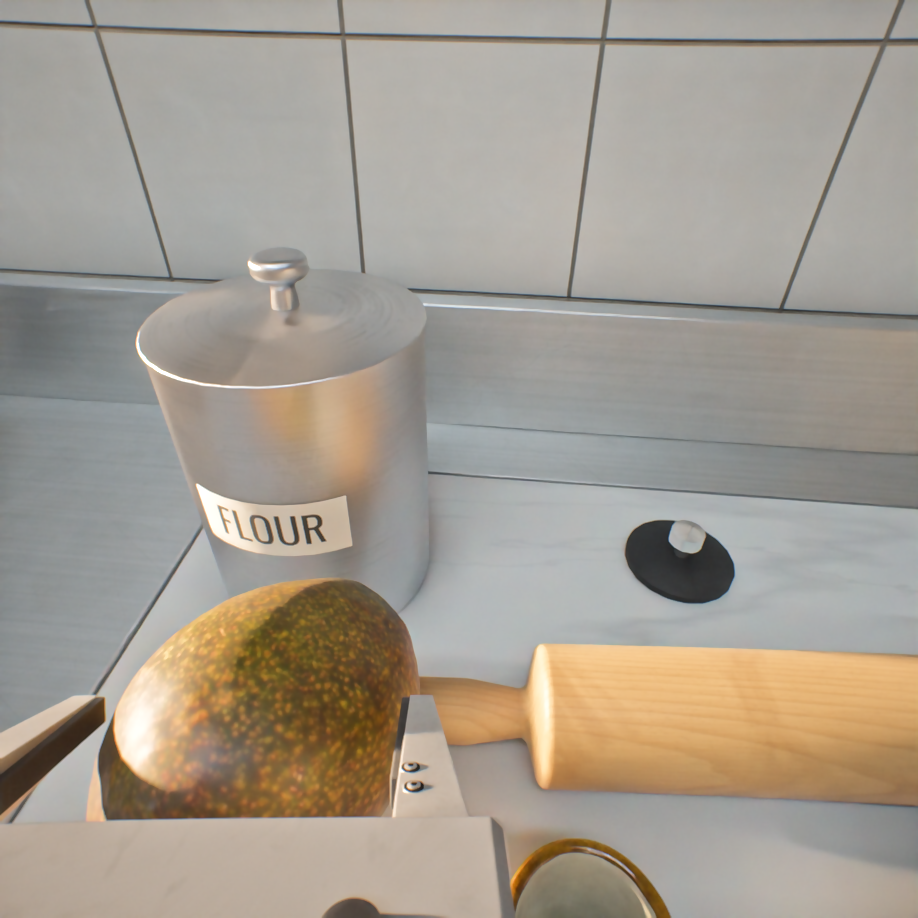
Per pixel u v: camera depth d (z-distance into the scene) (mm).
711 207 361
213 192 386
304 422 212
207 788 109
